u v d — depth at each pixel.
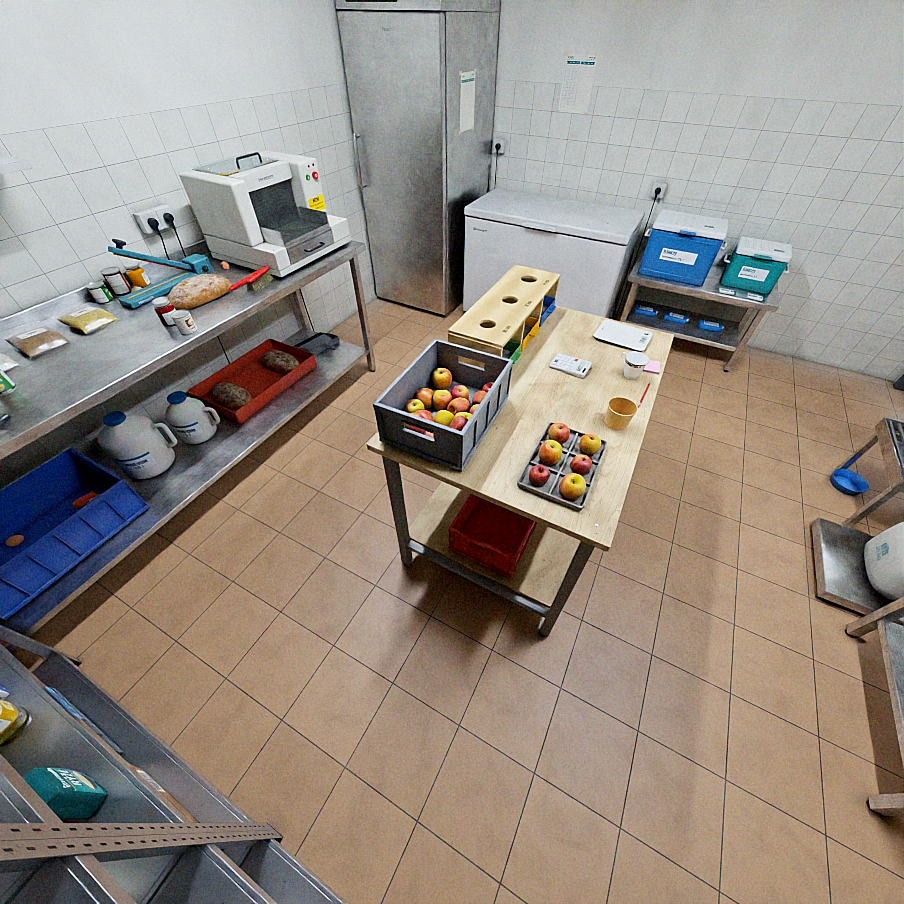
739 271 2.697
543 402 1.474
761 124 2.472
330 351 2.832
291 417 2.410
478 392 1.389
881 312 2.775
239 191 1.833
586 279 2.894
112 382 1.465
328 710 1.548
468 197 3.159
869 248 2.601
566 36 2.624
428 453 1.258
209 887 0.860
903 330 2.782
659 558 1.996
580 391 1.519
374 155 2.881
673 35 2.407
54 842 0.580
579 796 1.385
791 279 2.887
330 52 2.526
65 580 1.680
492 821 1.340
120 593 1.852
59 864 0.582
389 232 3.229
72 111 1.630
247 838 1.090
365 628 1.756
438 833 1.319
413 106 2.559
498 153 3.241
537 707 1.561
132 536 1.822
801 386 2.940
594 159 2.973
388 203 3.071
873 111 2.245
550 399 1.485
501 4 2.671
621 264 2.742
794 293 2.931
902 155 2.297
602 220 2.793
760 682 1.628
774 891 1.240
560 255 2.871
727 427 2.639
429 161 2.730
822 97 2.297
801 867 1.276
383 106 2.642
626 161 2.893
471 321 1.545
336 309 3.378
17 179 1.563
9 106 1.485
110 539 1.811
